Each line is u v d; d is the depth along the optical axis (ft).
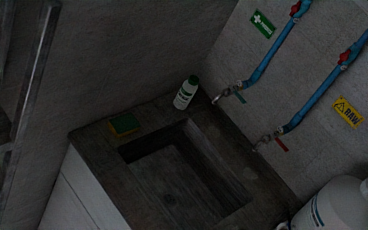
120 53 5.784
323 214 5.501
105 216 6.472
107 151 6.425
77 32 5.002
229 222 6.386
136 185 6.257
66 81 5.528
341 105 5.958
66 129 6.331
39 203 7.502
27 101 4.224
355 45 5.434
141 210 6.065
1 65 4.492
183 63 6.983
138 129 6.760
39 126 5.881
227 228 6.321
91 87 5.947
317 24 5.902
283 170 6.862
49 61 5.073
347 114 5.935
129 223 5.967
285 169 6.832
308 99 6.271
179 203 7.071
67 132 6.405
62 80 5.466
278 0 6.187
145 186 7.054
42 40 3.759
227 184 7.076
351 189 5.428
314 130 6.332
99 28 5.177
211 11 6.371
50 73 5.235
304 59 6.155
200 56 7.151
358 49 5.422
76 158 6.594
